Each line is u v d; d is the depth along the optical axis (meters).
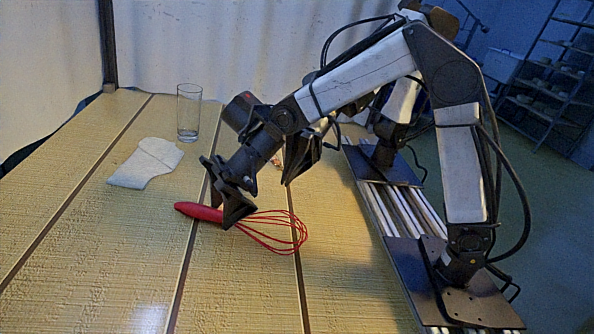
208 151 0.876
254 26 1.048
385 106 0.841
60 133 0.807
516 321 0.545
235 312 0.496
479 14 5.504
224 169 0.559
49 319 0.432
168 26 1.034
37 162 0.697
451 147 0.473
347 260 0.637
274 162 0.882
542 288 1.914
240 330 0.474
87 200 0.632
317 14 1.053
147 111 1.003
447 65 0.409
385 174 0.871
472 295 0.562
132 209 0.636
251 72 1.120
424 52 0.411
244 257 0.592
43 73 0.735
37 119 0.746
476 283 0.603
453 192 0.502
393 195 0.819
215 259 0.574
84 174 0.695
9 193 0.606
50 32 0.745
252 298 0.523
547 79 4.401
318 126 0.666
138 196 0.671
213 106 1.136
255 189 0.550
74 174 0.688
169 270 0.536
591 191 3.309
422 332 0.526
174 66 1.105
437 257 0.615
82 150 0.766
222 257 0.581
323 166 0.934
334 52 1.111
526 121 4.738
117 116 0.938
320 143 0.656
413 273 0.592
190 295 0.505
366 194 0.810
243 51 1.102
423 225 0.788
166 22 1.027
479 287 0.596
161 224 0.619
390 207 0.819
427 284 0.576
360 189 0.851
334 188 0.847
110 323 0.445
